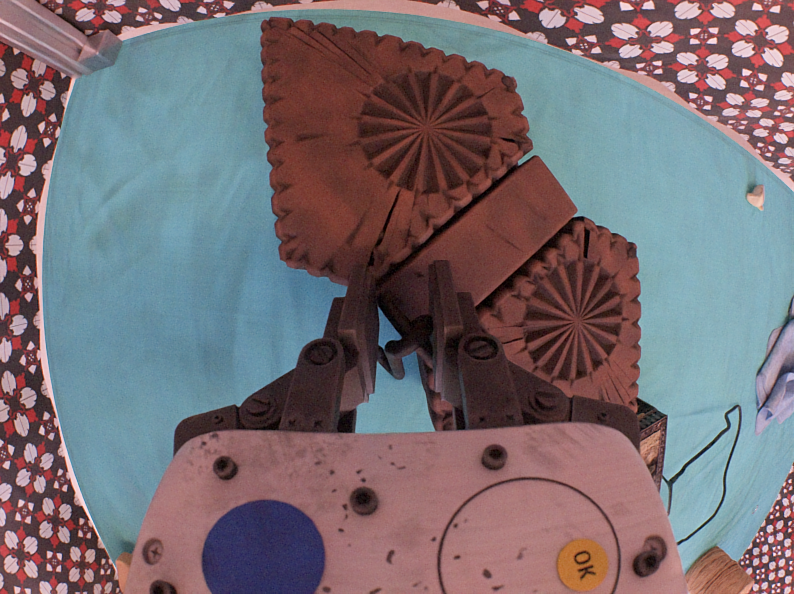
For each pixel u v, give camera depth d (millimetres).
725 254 226
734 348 241
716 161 214
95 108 179
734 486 276
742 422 258
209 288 206
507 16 182
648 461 195
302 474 52
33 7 67
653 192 215
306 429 69
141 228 197
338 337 101
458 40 193
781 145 174
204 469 52
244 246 204
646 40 150
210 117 191
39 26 87
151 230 198
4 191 135
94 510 224
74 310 200
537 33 188
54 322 199
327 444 58
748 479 280
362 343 96
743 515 297
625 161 210
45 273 193
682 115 207
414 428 226
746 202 222
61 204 187
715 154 214
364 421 223
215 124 192
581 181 211
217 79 187
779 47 74
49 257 192
